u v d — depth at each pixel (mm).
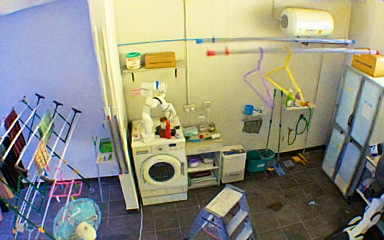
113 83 2379
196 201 3436
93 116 3239
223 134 3784
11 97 2847
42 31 2582
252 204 3362
